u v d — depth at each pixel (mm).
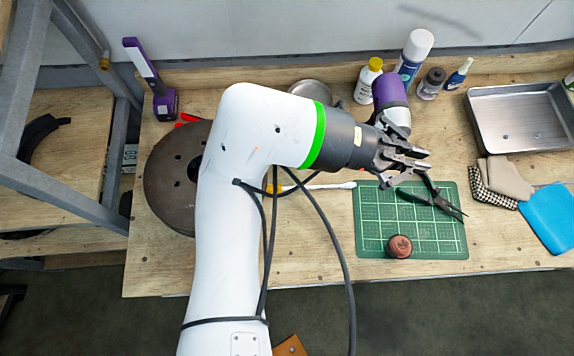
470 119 1038
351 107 1063
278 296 1699
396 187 962
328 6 836
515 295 1712
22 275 1725
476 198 939
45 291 1697
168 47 929
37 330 1636
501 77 1111
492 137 1025
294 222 924
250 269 453
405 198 951
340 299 1697
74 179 943
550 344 1639
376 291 1713
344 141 475
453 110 1062
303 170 982
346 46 971
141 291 856
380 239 907
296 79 1066
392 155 541
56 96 1042
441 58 1037
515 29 952
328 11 851
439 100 1075
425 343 1628
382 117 570
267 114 431
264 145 442
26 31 669
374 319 1665
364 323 1658
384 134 559
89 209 818
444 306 1690
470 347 1623
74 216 904
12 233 1255
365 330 1647
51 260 1635
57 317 1654
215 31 887
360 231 914
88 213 816
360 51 993
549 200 950
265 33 905
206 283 427
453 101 1074
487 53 1040
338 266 883
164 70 1009
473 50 1023
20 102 626
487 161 964
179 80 1035
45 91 1048
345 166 522
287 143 448
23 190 647
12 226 893
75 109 1026
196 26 867
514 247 906
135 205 938
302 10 843
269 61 1007
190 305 424
